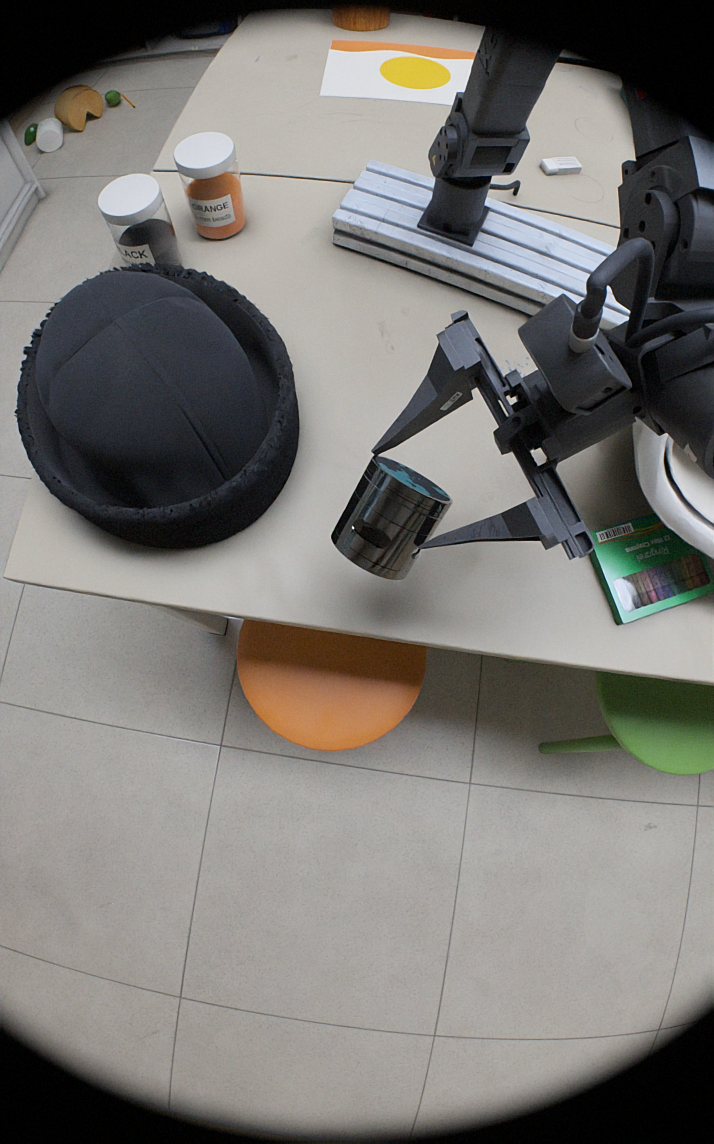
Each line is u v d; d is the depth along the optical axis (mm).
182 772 1144
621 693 755
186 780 1140
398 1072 988
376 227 546
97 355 367
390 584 495
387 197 563
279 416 439
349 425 534
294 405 458
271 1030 1011
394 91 671
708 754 733
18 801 1120
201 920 1068
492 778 1148
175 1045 996
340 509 512
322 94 667
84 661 1200
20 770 1137
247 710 1179
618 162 645
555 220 610
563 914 1076
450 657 1211
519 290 540
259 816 1124
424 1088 978
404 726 1174
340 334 561
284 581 494
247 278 579
